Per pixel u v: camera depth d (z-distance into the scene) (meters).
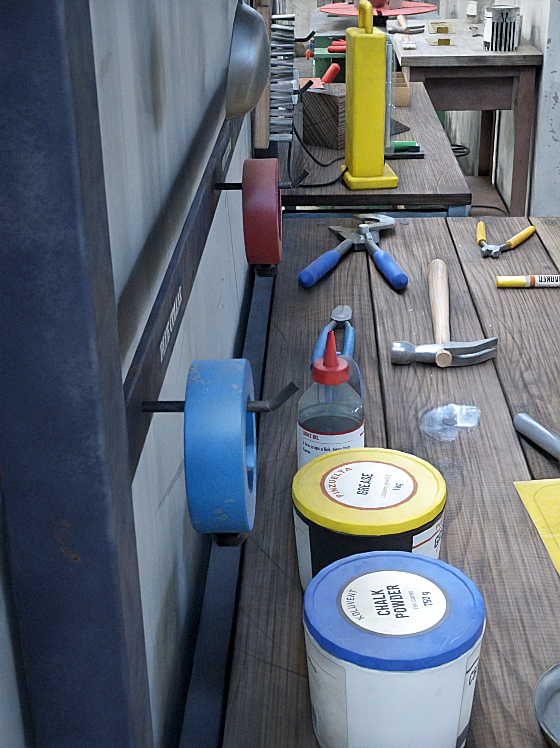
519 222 1.860
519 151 3.582
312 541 0.876
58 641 0.412
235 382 0.516
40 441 0.377
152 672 0.759
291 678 0.834
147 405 0.535
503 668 0.840
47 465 0.380
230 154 1.045
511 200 3.651
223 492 0.508
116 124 0.631
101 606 0.405
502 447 1.154
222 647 0.923
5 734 0.410
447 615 0.724
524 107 3.523
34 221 0.344
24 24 0.319
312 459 0.935
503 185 4.209
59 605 0.405
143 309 0.724
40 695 0.423
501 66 3.477
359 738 0.724
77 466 0.380
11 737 0.417
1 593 0.405
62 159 0.335
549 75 3.429
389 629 0.712
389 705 0.703
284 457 1.144
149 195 0.750
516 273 1.634
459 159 5.575
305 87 1.255
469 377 1.311
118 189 0.637
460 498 1.064
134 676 0.431
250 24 0.730
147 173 0.742
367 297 1.556
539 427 1.143
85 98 0.345
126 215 0.663
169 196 0.847
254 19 0.734
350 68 1.929
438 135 2.366
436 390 1.280
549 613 0.900
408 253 1.726
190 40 0.982
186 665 0.945
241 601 0.923
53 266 0.350
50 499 0.386
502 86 3.546
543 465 1.118
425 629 0.712
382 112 1.939
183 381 0.929
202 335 1.074
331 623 0.720
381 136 1.956
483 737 0.775
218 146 0.941
